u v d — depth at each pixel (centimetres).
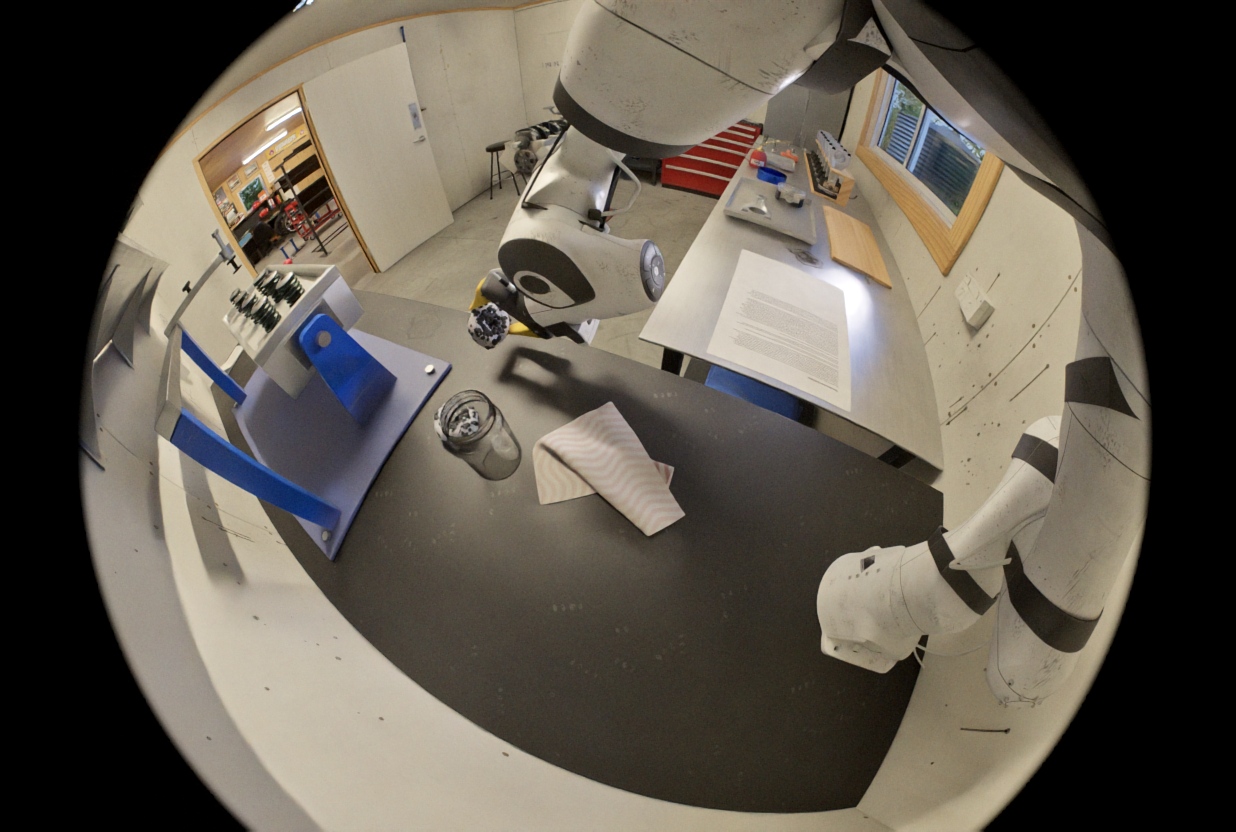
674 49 6.3
